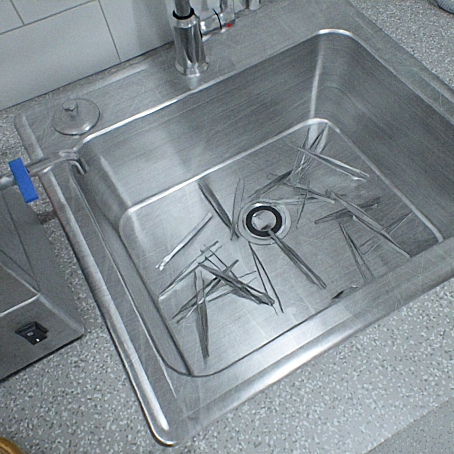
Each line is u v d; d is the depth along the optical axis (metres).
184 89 0.669
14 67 0.634
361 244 0.696
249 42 0.708
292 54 0.713
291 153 0.815
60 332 0.454
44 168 0.449
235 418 0.446
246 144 0.811
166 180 0.775
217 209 0.768
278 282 0.694
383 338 0.474
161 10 0.677
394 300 0.489
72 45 0.650
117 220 0.759
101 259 0.539
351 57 0.722
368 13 0.721
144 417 0.451
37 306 0.399
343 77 0.758
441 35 0.685
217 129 0.748
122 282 0.523
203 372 0.637
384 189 0.764
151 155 0.717
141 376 0.468
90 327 0.502
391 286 0.498
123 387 0.468
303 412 0.445
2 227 0.382
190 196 0.785
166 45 0.721
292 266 0.706
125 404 0.460
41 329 0.426
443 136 0.627
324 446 0.430
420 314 0.484
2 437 0.445
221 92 0.695
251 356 0.471
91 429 0.451
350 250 0.713
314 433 0.435
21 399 0.471
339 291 0.681
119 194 0.741
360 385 0.453
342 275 0.693
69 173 0.607
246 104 0.740
